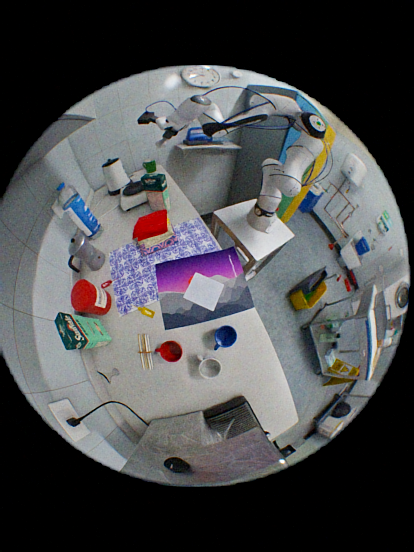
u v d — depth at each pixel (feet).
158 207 1.599
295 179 0.973
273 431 0.561
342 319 1.899
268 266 4.679
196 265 1.372
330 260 4.938
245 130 1.889
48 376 0.266
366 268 2.950
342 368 1.953
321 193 4.450
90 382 0.709
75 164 1.145
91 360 0.902
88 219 1.220
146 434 0.441
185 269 1.354
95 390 0.679
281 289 4.333
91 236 1.436
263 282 4.434
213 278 1.321
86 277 1.316
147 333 1.116
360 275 3.709
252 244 2.057
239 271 1.344
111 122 0.823
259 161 2.383
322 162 1.749
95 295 0.954
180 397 0.877
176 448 0.286
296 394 2.645
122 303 1.209
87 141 0.908
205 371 0.939
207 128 0.790
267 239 2.112
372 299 1.043
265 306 4.109
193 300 1.241
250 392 0.882
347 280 4.218
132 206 1.677
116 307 1.197
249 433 0.318
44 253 0.704
